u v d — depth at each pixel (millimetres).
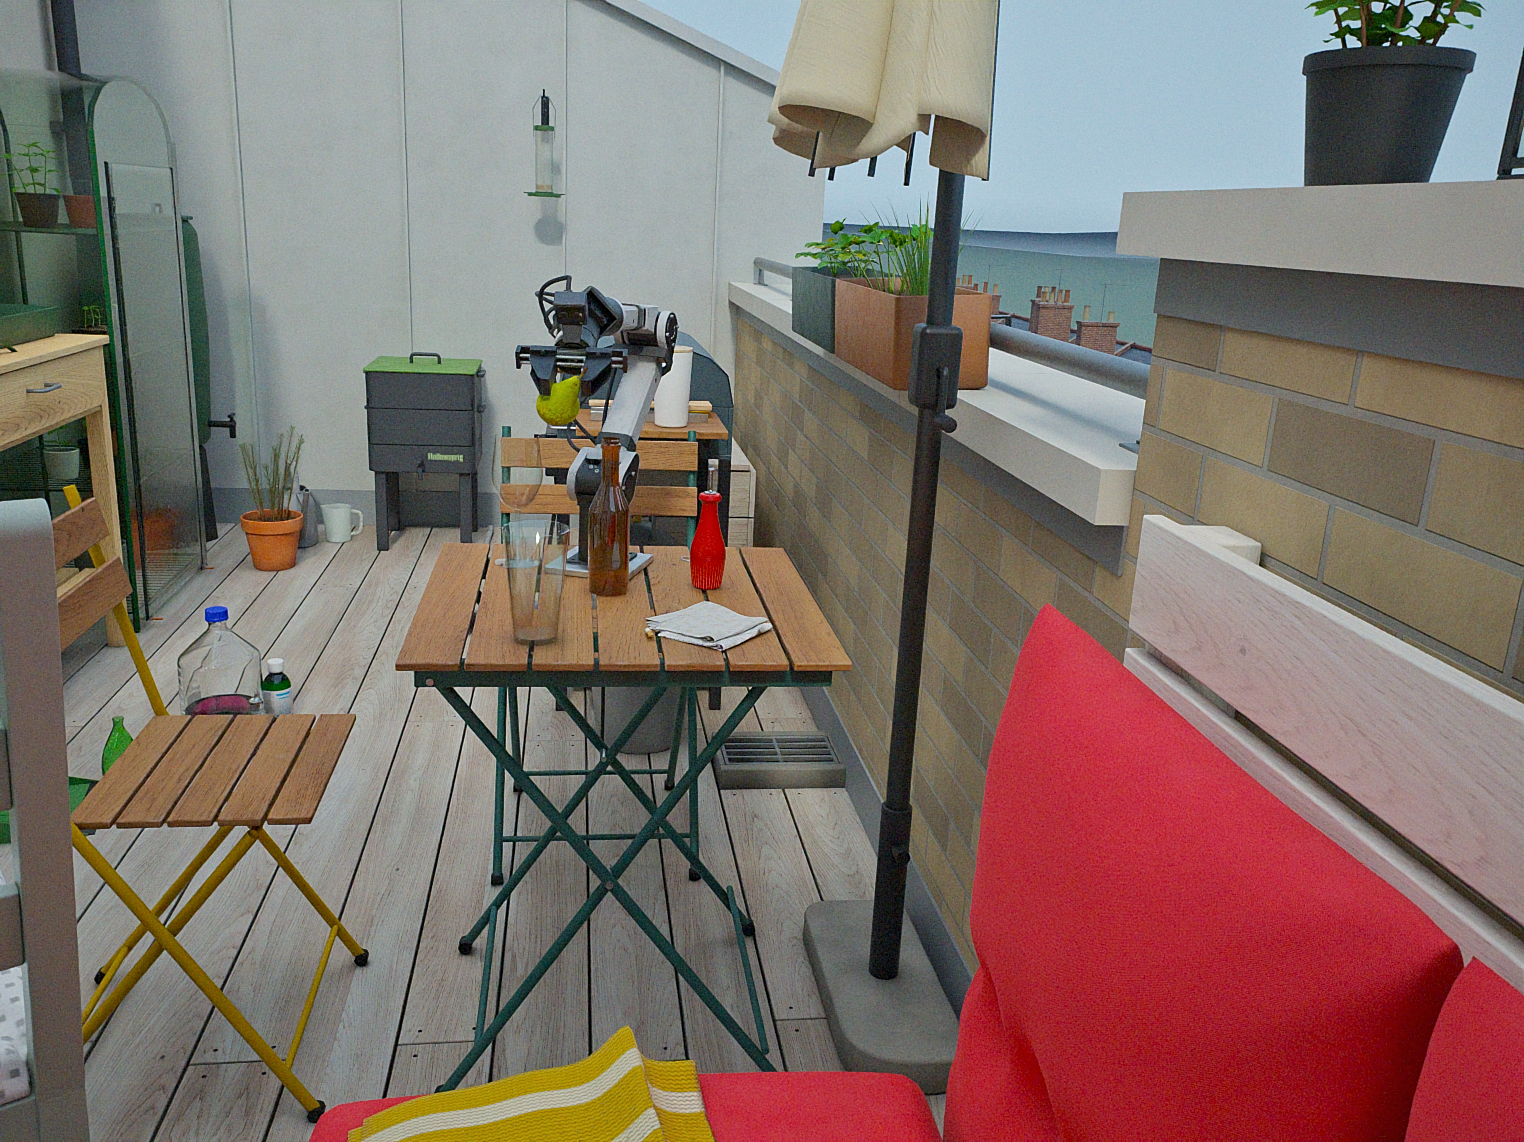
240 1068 1895
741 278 4960
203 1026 1990
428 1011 2042
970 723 2022
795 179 4884
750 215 4899
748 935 2291
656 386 2073
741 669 1612
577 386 1642
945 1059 1893
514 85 4664
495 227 4790
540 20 4617
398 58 4591
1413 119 1123
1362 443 1028
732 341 5022
